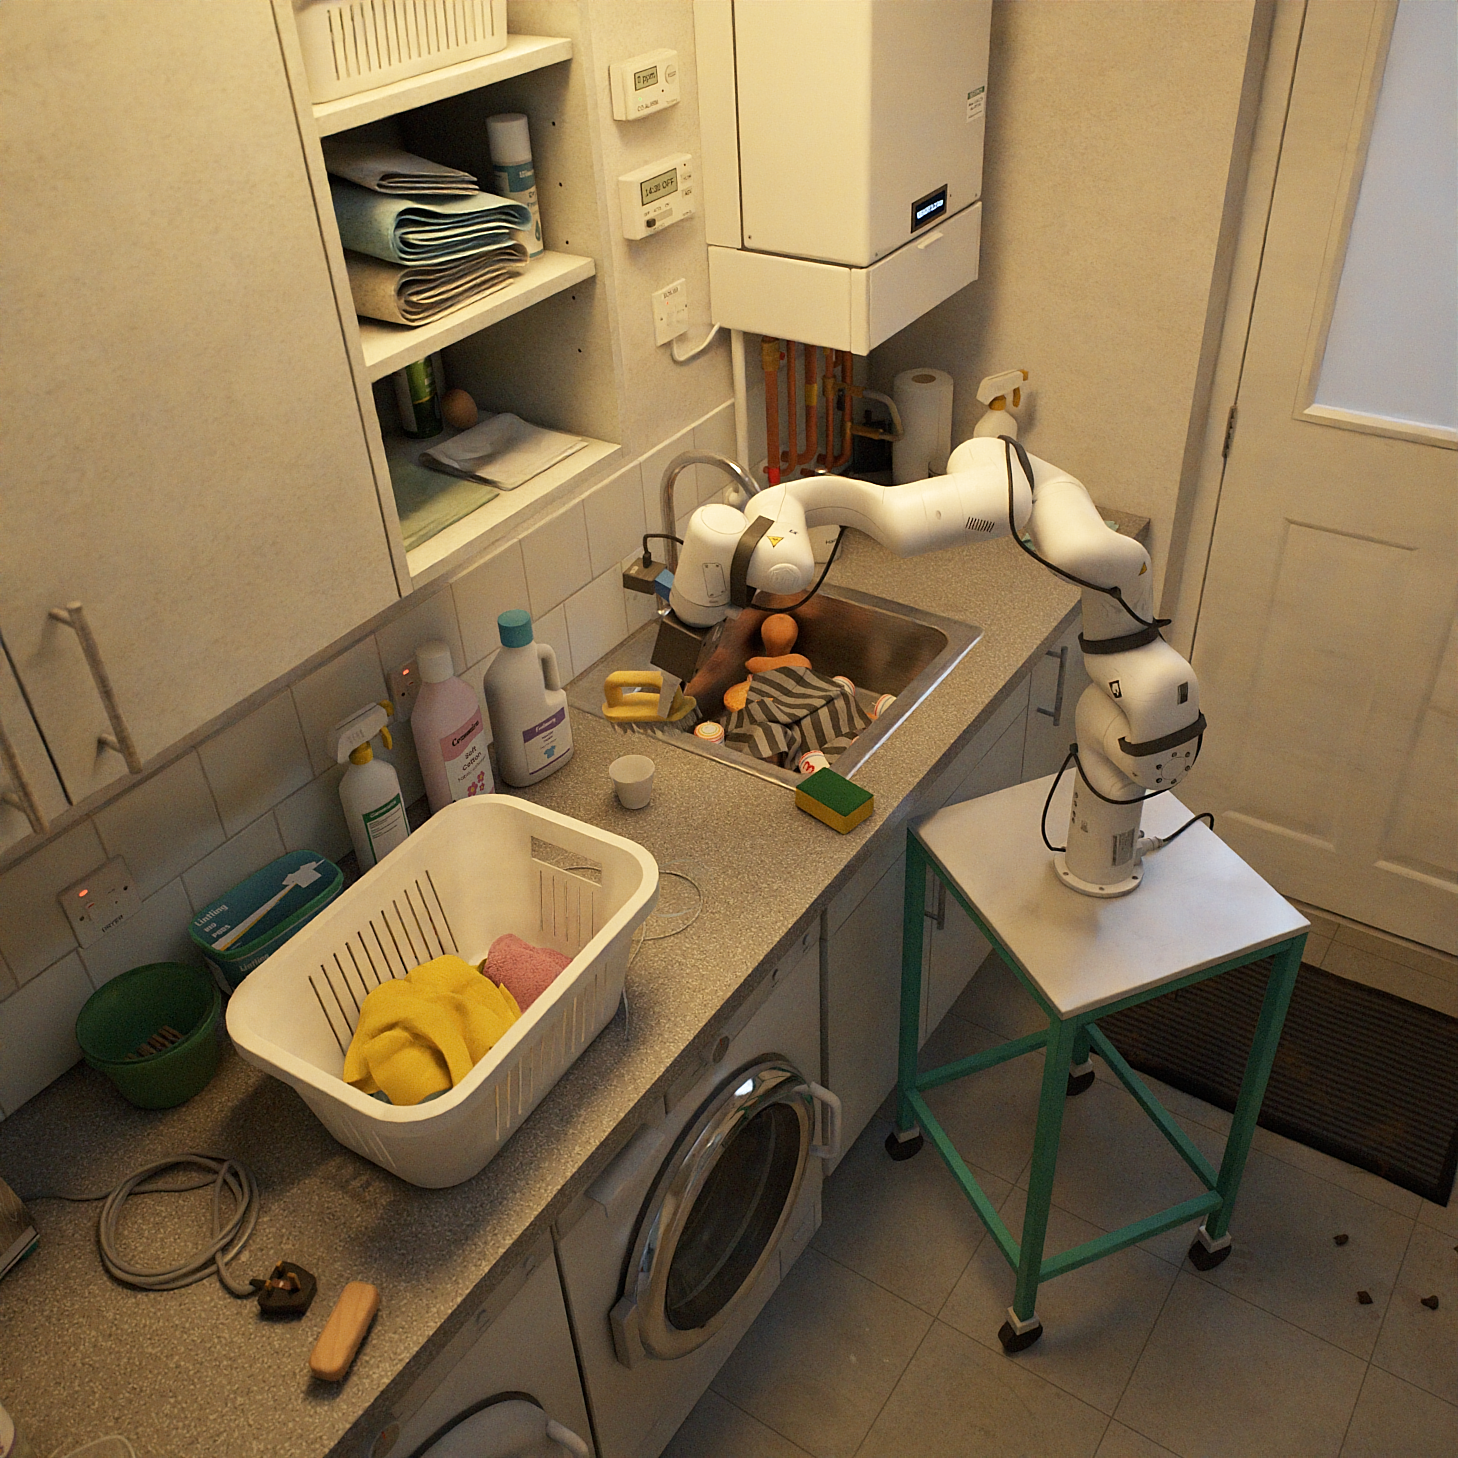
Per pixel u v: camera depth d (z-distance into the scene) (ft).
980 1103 8.752
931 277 7.550
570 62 4.785
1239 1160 7.173
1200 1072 8.810
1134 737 5.647
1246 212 7.800
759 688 7.968
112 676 3.943
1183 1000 9.312
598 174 4.990
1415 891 9.401
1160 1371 7.306
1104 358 8.377
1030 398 8.798
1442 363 7.647
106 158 3.474
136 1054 5.559
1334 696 9.016
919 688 7.316
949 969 8.489
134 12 3.421
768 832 6.465
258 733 5.827
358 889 5.330
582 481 5.448
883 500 5.291
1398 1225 7.910
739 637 8.170
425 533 5.017
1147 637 5.579
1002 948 6.277
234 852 5.917
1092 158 7.810
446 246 4.707
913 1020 7.714
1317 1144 8.333
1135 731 5.622
